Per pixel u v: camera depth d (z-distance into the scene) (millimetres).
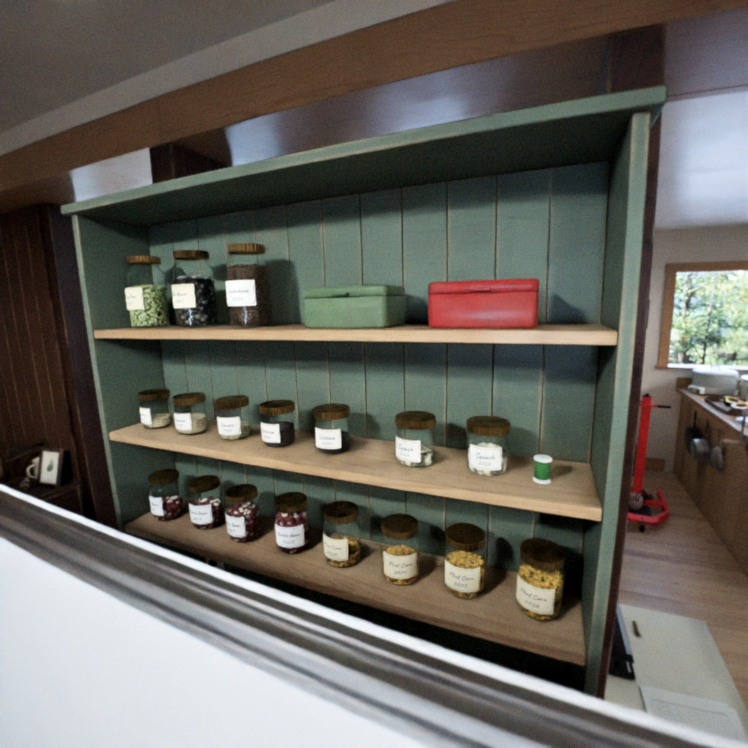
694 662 1148
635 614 1347
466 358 795
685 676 1106
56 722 505
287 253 912
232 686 311
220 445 888
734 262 3563
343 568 859
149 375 1101
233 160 1208
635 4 625
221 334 795
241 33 904
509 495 626
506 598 756
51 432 1817
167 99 1024
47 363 1732
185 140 1045
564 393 735
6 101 1131
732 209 2843
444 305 638
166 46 936
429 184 764
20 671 529
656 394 4015
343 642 234
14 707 575
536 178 691
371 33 796
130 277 1034
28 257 1657
